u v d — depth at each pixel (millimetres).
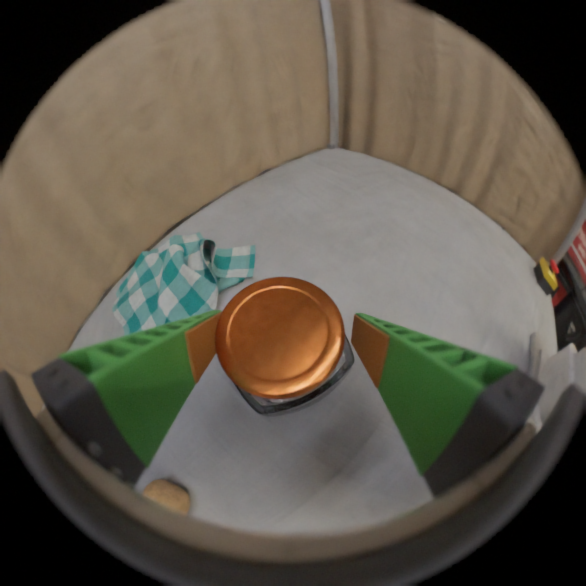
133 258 284
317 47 185
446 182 359
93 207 166
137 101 108
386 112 319
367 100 322
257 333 87
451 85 115
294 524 82
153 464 112
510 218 244
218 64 138
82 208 148
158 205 278
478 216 302
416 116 272
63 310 171
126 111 108
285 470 121
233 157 331
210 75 154
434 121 246
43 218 83
